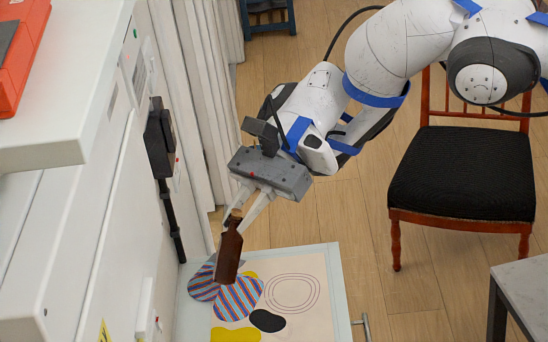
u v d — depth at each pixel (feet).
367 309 8.243
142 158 2.947
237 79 12.754
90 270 2.165
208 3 8.558
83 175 2.204
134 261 2.632
